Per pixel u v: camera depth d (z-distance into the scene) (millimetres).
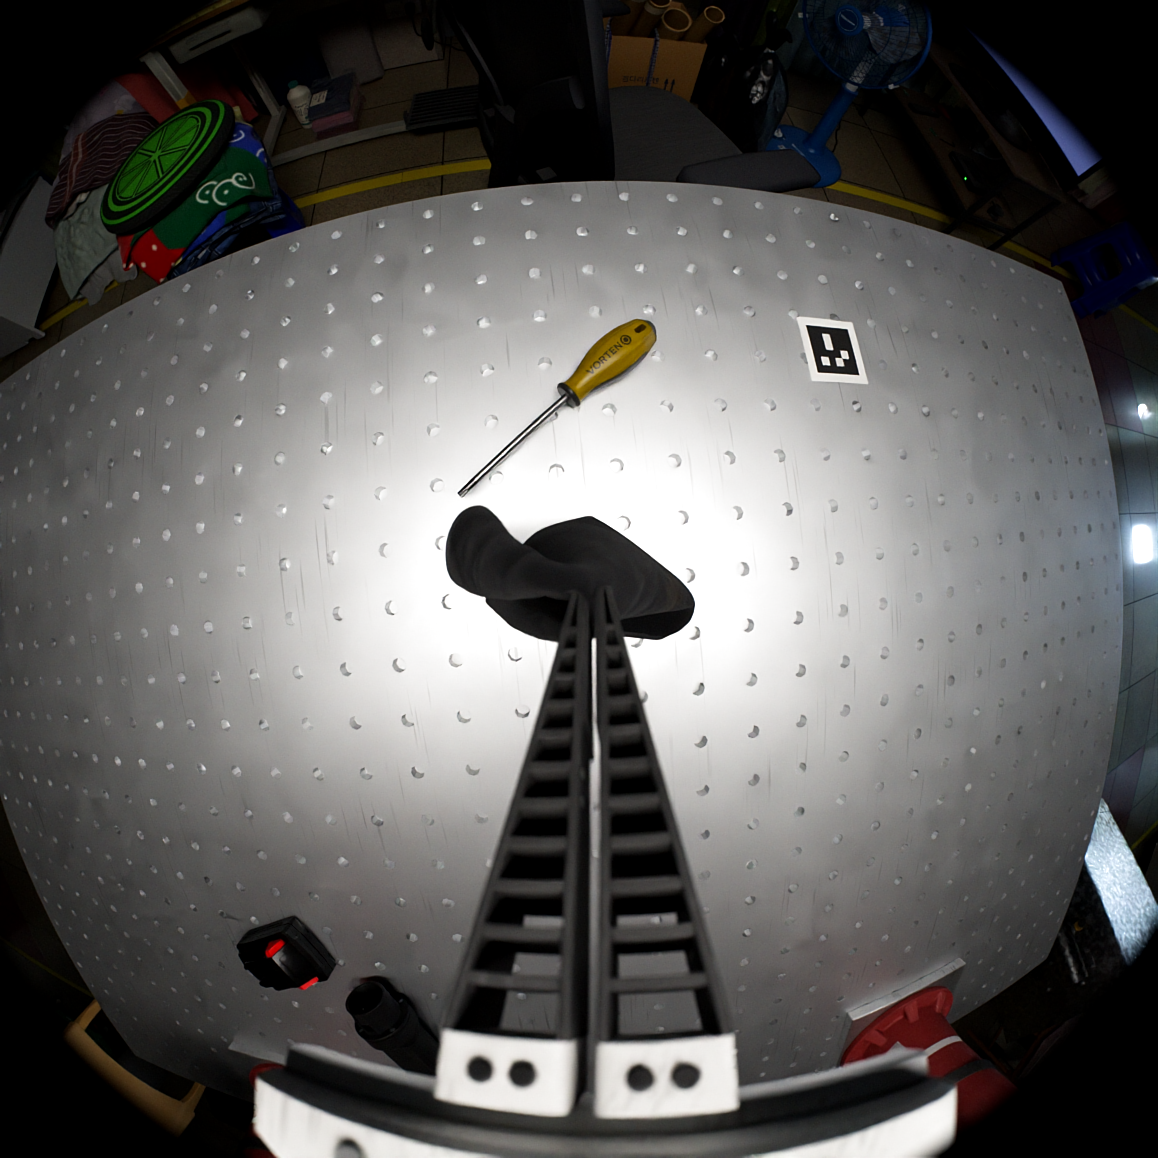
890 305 395
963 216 955
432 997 392
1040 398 405
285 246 371
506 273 381
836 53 618
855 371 393
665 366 387
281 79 909
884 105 1151
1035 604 408
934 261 397
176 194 557
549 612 197
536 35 286
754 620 393
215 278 368
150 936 374
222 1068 379
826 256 391
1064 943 597
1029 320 404
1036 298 405
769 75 732
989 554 403
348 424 378
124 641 371
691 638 402
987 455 408
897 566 398
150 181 527
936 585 400
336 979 385
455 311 380
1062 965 560
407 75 1083
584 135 436
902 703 401
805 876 400
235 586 376
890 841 404
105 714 371
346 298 376
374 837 384
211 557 375
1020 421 404
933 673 402
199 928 378
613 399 386
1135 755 1256
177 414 370
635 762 91
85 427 364
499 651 386
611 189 382
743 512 391
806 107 1138
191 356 369
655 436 388
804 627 395
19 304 836
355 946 385
